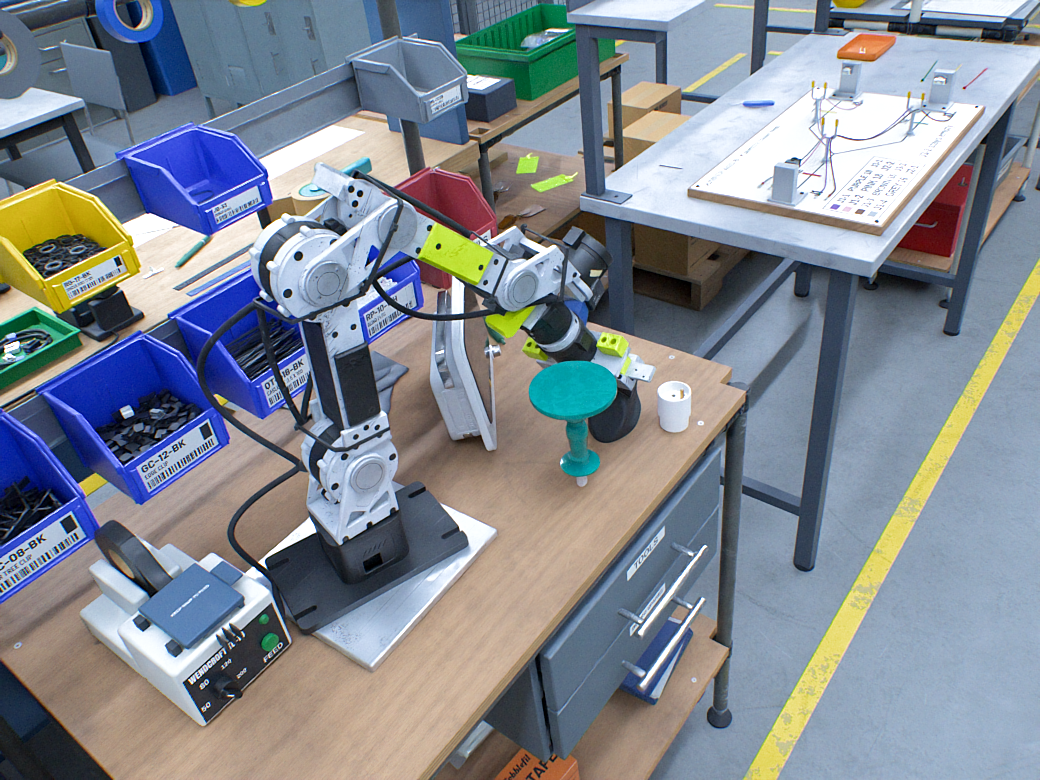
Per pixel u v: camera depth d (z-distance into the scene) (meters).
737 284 2.997
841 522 2.085
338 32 4.148
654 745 1.404
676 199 1.694
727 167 1.742
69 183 0.944
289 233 0.757
